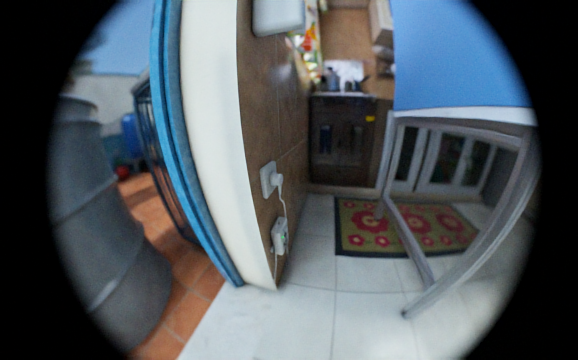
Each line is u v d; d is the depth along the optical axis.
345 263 0.602
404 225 0.529
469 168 0.733
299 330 0.338
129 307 0.190
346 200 1.142
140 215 0.879
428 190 0.985
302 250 0.699
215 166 0.272
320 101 0.970
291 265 0.613
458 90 0.197
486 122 0.142
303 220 0.936
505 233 0.097
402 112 0.534
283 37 0.345
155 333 0.218
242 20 0.156
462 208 0.816
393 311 0.343
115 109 1.493
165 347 0.189
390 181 0.739
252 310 0.404
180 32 0.160
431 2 0.146
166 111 0.211
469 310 0.200
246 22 0.167
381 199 0.800
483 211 0.695
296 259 0.646
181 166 0.262
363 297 0.429
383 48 0.859
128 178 1.807
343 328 0.329
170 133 0.230
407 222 0.806
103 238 0.193
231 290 0.475
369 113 0.911
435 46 0.223
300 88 0.663
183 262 0.567
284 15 0.161
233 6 0.130
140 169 2.294
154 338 0.200
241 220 0.321
